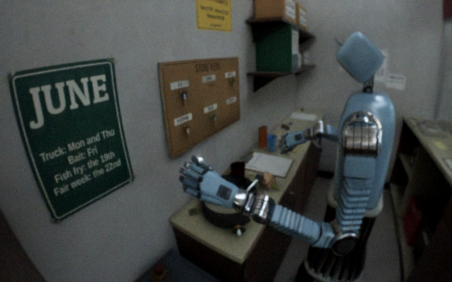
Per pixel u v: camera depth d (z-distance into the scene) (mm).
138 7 579
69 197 430
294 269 1324
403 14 1607
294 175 1152
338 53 550
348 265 633
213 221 747
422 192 1338
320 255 728
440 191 1239
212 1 903
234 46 1121
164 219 773
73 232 436
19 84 310
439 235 707
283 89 1989
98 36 481
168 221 794
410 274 864
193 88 842
